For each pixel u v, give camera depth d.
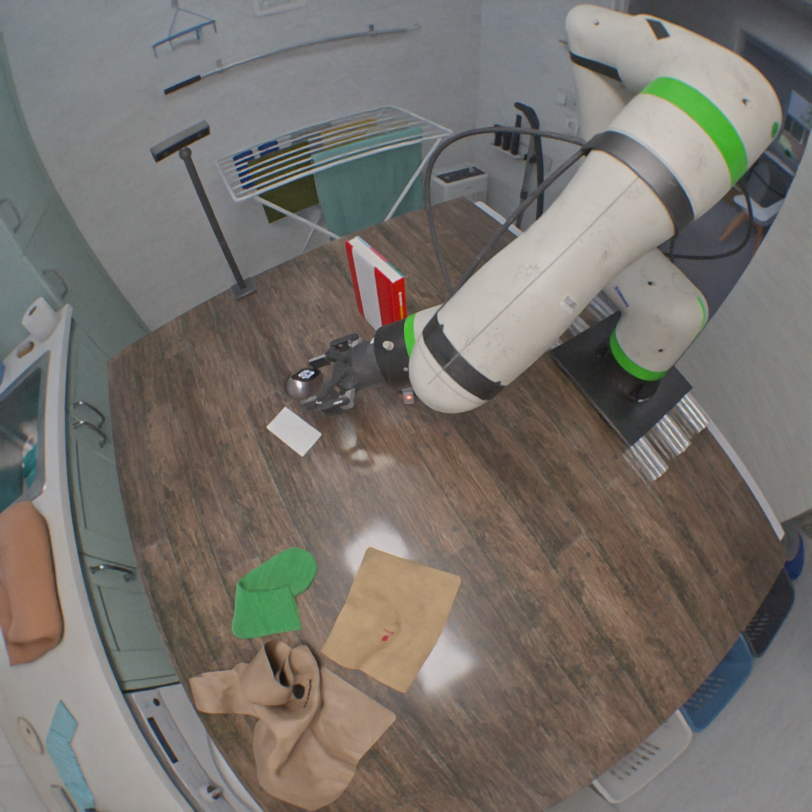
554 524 0.596
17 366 0.782
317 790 0.355
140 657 0.563
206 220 1.547
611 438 0.666
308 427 0.701
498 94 1.562
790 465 0.866
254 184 1.472
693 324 0.471
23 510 0.478
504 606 0.535
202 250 1.659
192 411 0.734
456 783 0.380
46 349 0.799
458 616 0.532
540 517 0.604
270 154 1.280
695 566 0.525
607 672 0.457
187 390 0.762
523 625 0.516
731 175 0.197
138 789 0.268
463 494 0.632
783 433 0.896
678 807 0.339
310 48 1.109
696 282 2.099
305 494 0.642
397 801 0.363
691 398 0.666
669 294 0.483
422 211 1.041
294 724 0.380
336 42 1.133
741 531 0.540
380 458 0.671
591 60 0.277
